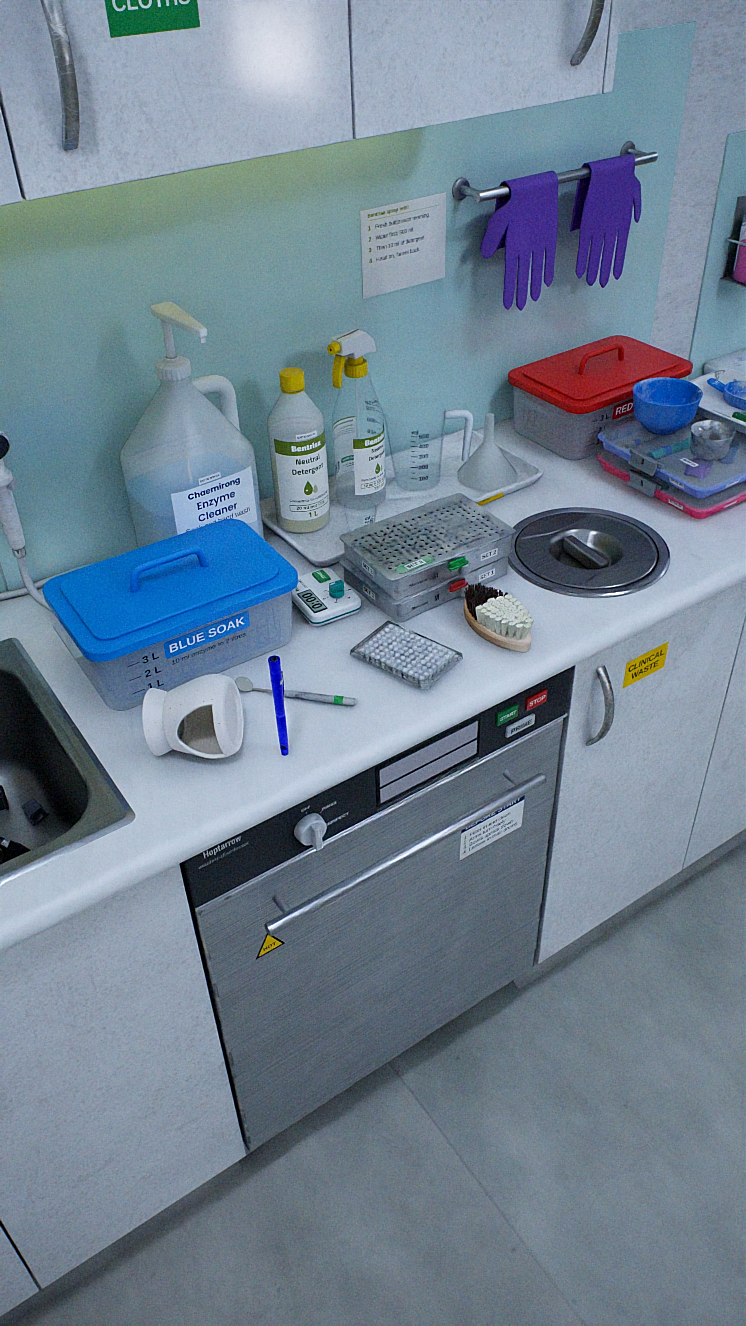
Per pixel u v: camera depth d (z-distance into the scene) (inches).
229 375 59.80
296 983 56.19
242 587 50.99
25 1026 45.20
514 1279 61.70
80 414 55.80
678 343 81.70
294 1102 63.09
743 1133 68.18
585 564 60.67
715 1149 67.41
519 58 44.73
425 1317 60.25
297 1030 58.84
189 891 47.17
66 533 59.06
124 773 47.29
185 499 54.65
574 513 63.78
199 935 49.48
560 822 63.82
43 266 50.69
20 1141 49.28
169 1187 59.61
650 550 60.34
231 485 55.93
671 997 76.28
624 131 67.15
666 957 79.00
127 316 54.46
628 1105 69.91
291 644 54.54
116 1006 48.12
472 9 42.29
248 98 38.96
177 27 36.24
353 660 53.32
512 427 73.78
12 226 48.93
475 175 62.34
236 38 37.58
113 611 49.70
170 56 36.62
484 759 55.12
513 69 44.84
